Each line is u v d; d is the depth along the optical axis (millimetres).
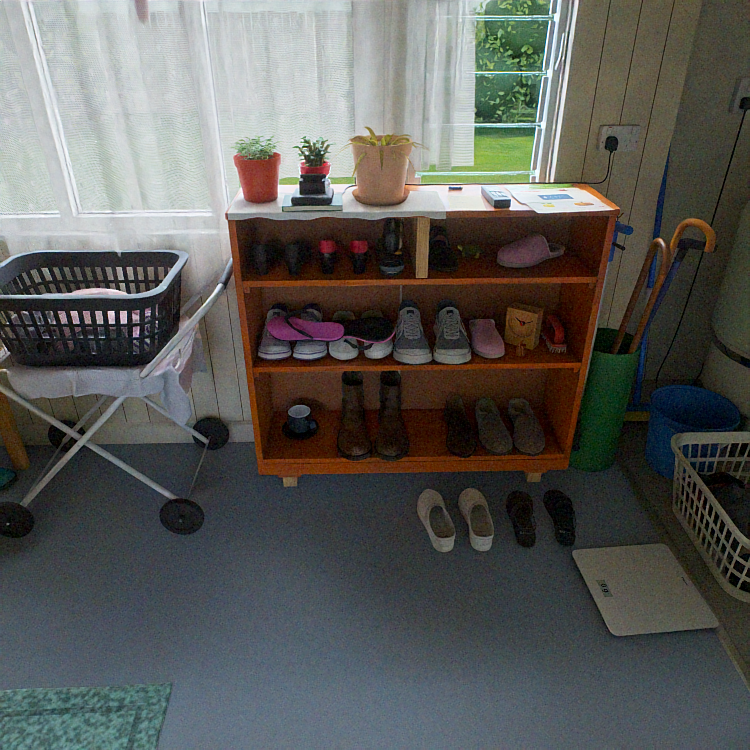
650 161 1906
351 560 1870
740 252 2093
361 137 1701
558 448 2112
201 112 1714
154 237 1984
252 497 2115
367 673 1550
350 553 1894
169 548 1915
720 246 2468
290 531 1976
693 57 2124
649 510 2048
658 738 1408
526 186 1866
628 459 2286
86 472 2234
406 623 1676
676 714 1456
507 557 1878
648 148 1886
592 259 1802
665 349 2699
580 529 1978
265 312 2116
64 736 1411
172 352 1848
